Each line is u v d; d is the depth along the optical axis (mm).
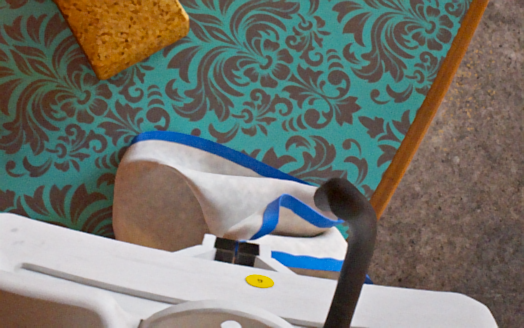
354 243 137
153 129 377
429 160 1251
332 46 398
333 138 373
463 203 1209
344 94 385
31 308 164
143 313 185
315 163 367
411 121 377
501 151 1253
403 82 388
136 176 344
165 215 351
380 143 372
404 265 1160
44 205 357
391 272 1155
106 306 165
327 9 409
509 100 1301
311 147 371
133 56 378
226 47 398
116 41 369
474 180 1229
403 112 380
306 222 319
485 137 1268
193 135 375
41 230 227
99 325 162
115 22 374
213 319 167
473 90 1313
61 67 393
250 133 375
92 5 378
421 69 391
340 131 375
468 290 1131
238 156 368
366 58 395
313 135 374
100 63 363
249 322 166
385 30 403
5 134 374
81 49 386
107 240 231
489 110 1293
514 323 1094
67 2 379
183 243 347
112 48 367
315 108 381
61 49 398
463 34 403
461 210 1203
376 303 207
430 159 1251
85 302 164
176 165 338
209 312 167
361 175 364
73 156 369
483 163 1244
